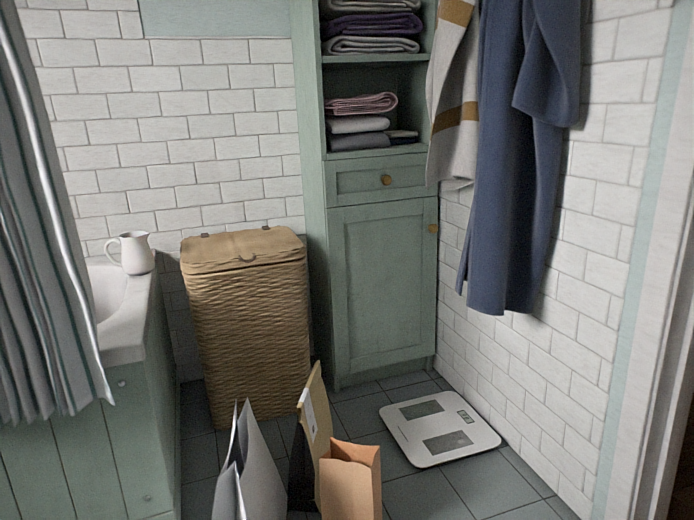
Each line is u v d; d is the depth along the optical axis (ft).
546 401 4.157
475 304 3.798
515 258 3.904
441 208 5.399
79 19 4.672
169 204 5.430
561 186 3.623
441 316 5.782
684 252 2.820
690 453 4.635
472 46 4.093
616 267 3.255
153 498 3.766
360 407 5.490
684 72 2.629
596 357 3.542
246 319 4.864
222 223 5.682
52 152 2.756
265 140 5.555
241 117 5.396
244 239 5.231
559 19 3.029
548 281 3.905
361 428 5.146
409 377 6.021
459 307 5.336
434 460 4.549
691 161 2.668
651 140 2.906
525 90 3.203
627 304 3.235
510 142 3.446
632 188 3.057
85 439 3.447
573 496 4.013
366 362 5.704
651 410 3.188
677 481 4.321
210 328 4.774
